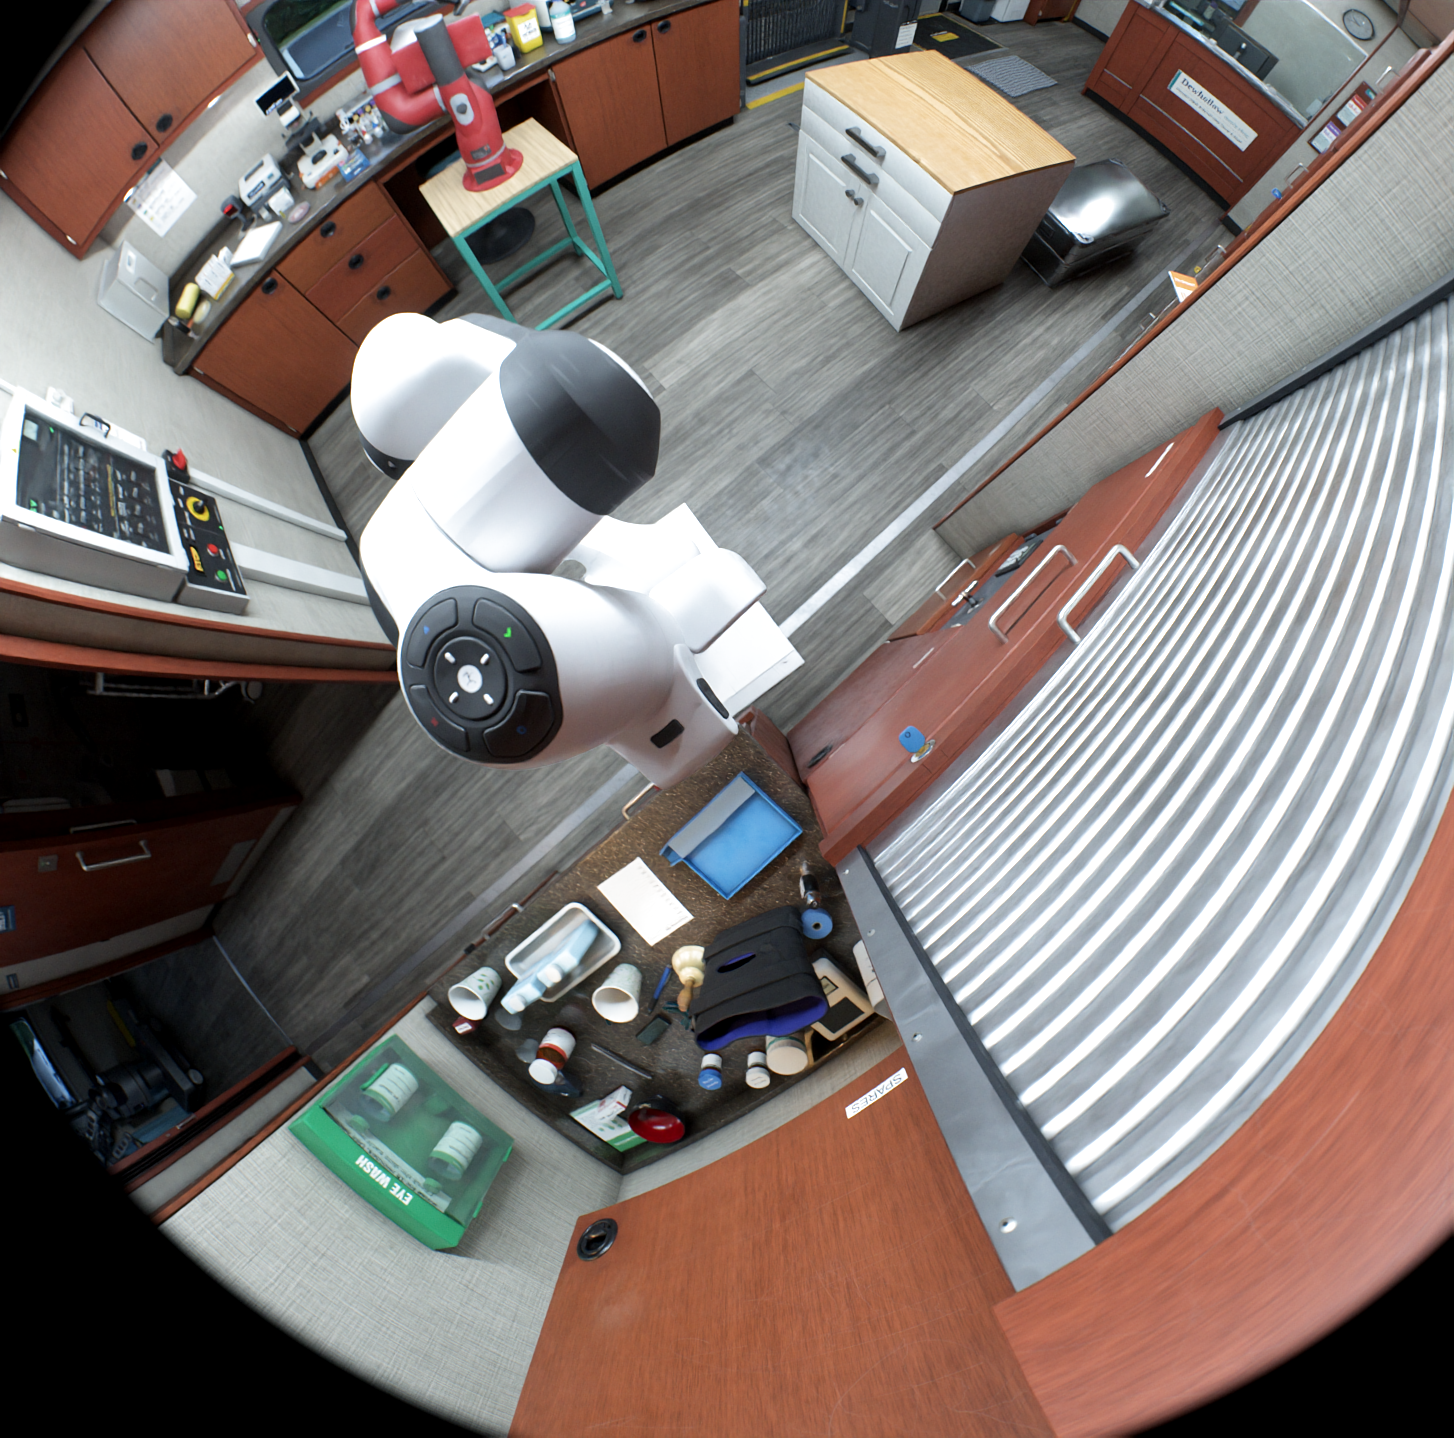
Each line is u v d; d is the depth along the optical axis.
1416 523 0.211
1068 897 0.276
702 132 2.214
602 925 0.832
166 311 0.851
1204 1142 0.085
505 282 1.888
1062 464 1.152
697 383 2.005
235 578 0.897
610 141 1.835
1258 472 0.491
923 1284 0.120
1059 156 1.421
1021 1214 0.096
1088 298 2.236
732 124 2.277
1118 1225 0.074
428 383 0.328
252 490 1.237
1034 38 2.752
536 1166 0.573
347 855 1.586
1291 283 0.464
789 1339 0.097
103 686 0.810
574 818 1.716
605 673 0.215
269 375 1.393
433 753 1.705
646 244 2.103
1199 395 0.725
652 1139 0.710
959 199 1.389
